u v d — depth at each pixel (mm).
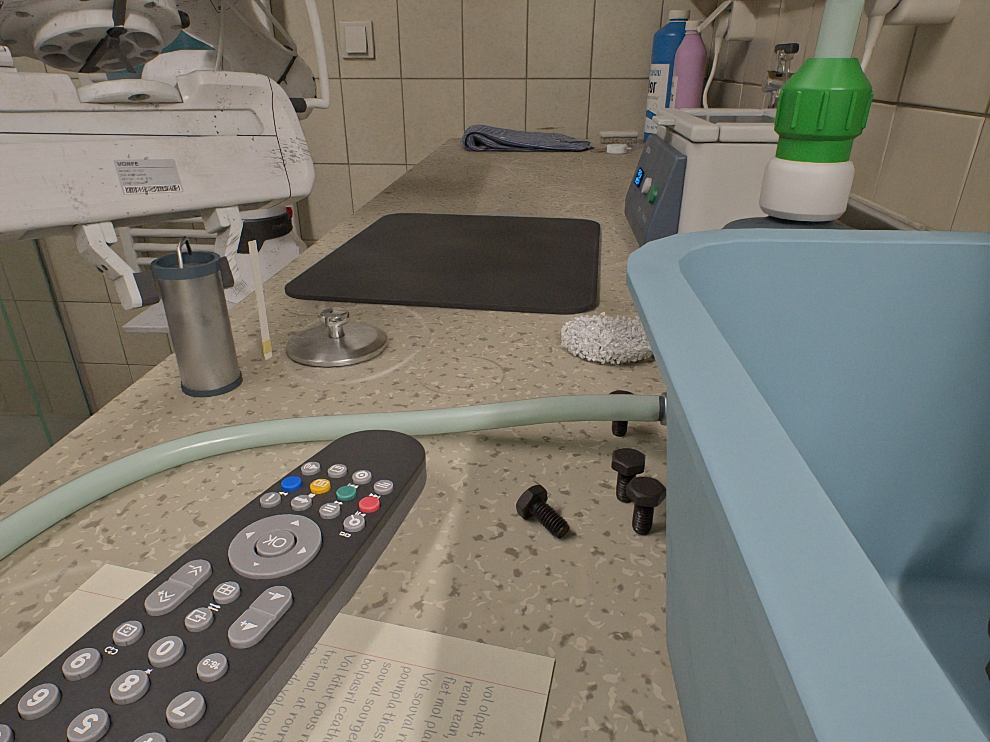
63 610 230
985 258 191
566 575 246
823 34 235
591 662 211
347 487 255
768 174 258
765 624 64
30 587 241
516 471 308
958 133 570
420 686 202
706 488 87
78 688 175
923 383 206
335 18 1519
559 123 1577
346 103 1600
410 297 519
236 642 187
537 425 347
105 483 286
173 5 349
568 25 1483
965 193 558
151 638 190
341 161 1663
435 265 600
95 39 351
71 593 238
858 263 194
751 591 68
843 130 237
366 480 260
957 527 223
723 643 129
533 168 1155
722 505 79
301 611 200
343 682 203
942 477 217
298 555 219
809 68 238
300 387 387
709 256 191
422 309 507
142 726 165
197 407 365
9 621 226
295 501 246
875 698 55
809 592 65
